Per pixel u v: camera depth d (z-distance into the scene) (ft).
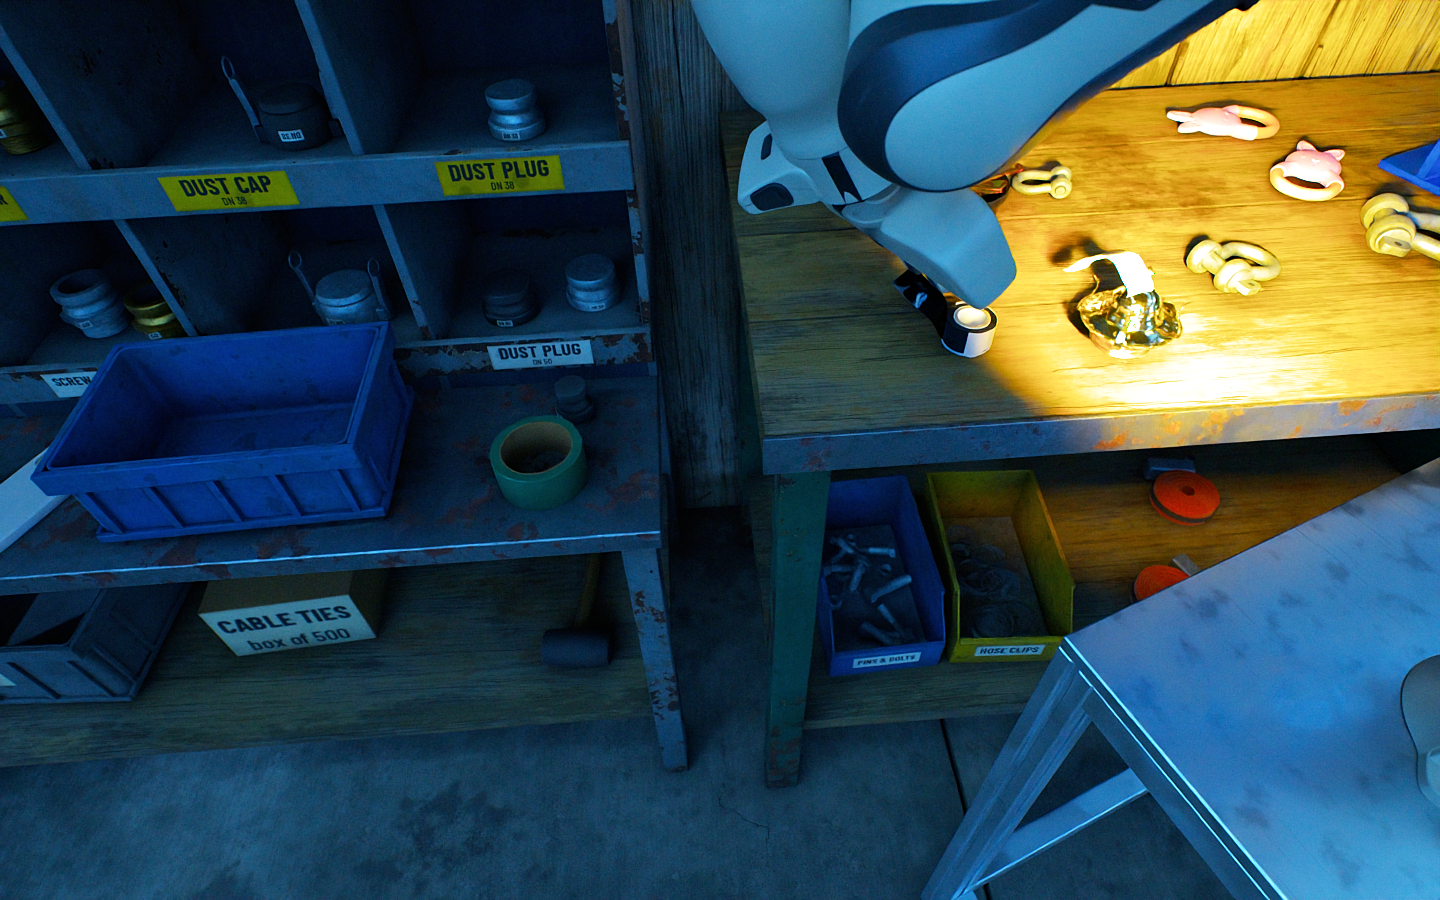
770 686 3.627
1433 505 2.430
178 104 3.005
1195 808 1.897
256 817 4.409
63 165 2.810
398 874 4.197
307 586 4.030
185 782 4.548
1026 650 4.029
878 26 1.230
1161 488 4.714
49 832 4.380
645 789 4.463
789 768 4.254
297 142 2.814
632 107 2.782
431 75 3.256
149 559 2.767
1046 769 2.629
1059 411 2.229
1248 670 2.083
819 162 1.679
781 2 1.386
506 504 2.895
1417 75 3.614
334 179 2.583
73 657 3.707
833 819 4.333
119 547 2.804
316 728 3.972
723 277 4.250
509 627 4.331
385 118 2.773
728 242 4.097
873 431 2.202
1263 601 2.219
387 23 2.856
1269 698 2.030
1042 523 4.251
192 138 2.927
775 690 3.589
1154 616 2.195
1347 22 3.514
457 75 3.250
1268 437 2.332
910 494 4.322
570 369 3.287
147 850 4.306
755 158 1.877
